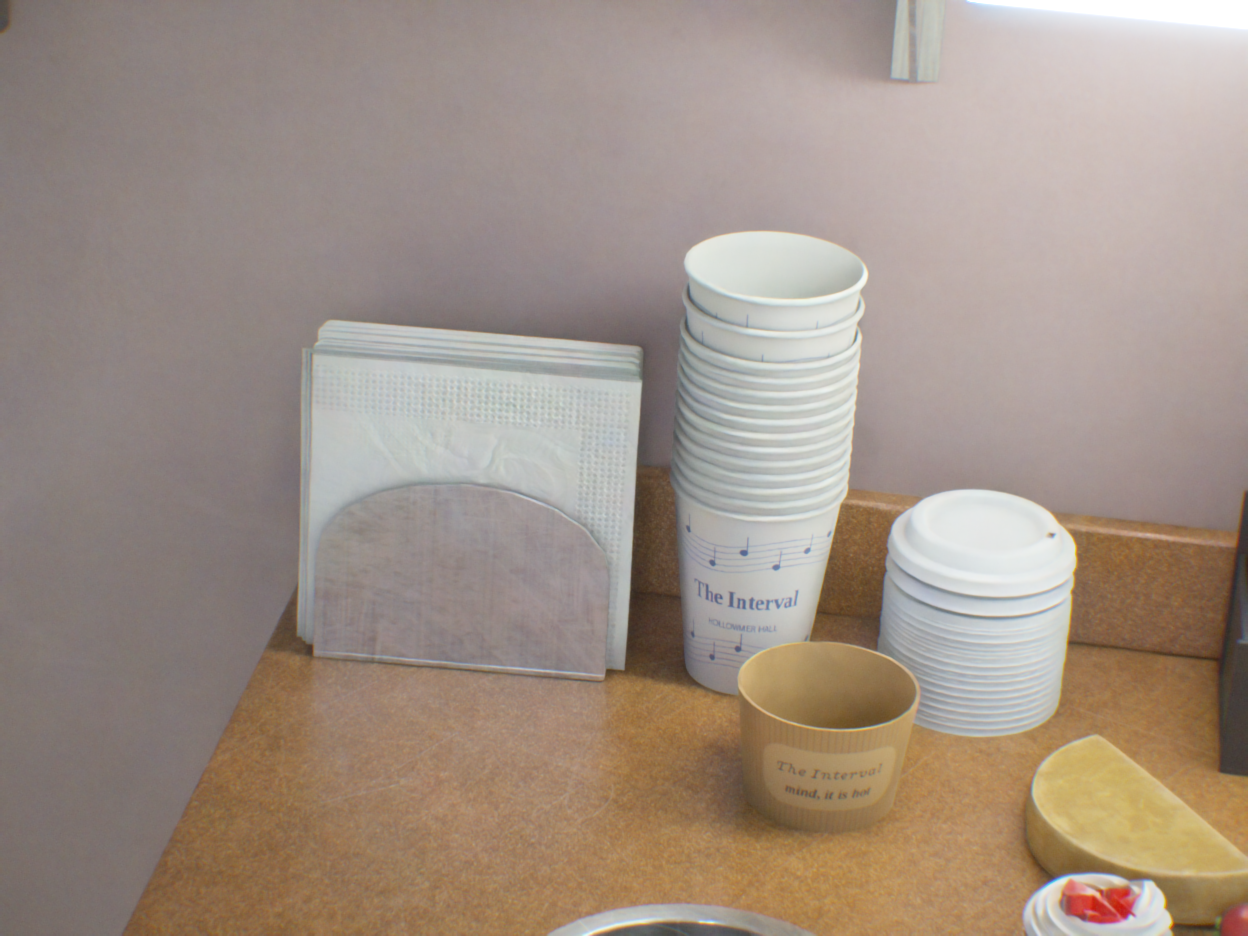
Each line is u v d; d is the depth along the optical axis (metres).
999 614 1.740
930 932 1.607
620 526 1.767
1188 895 1.612
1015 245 1.791
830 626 1.867
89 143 1.843
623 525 1.766
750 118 1.783
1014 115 1.762
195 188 1.845
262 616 1.950
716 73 1.775
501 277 1.841
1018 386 1.824
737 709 1.782
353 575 1.785
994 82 1.756
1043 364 1.817
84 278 1.877
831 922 1.611
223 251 1.858
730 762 1.735
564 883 1.628
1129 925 1.538
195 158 1.838
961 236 1.793
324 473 1.767
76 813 2.025
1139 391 1.815
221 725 1.985
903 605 1.764
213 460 1.913
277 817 1.666
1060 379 1.819
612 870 1.640
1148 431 1.824
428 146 1.815
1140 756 1.761
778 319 1.690
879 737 1.658
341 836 1.654
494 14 1.779
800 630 1.786
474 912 1.602
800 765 1.662
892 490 1.860
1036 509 1.786
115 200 1.855
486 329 1.855
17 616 1.974
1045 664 1.766
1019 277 1.798
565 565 1.773
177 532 1.935
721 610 1.770
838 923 1.610
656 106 1.788
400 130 1.814
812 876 1.645
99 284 1.877
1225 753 1.745
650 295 1.833
